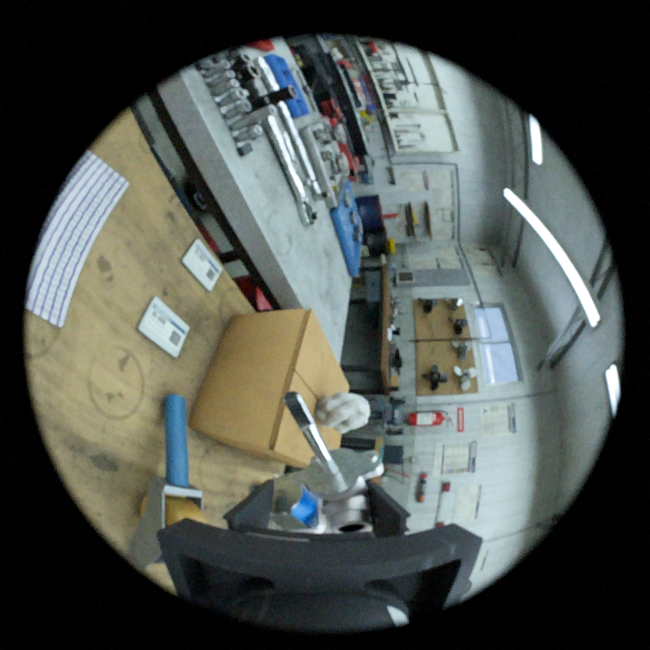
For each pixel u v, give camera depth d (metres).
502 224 3.159
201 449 0.305
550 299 2.007
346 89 0.590
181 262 0.289
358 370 2.235
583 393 1.175
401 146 2.371
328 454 0.115
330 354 0.431
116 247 0.180
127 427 0.190
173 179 0.801
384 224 3.809
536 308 2.456
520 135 1.268
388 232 4.094
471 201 3.055
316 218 0.454
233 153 0.234
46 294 0.089
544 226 1.474
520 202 1.855
